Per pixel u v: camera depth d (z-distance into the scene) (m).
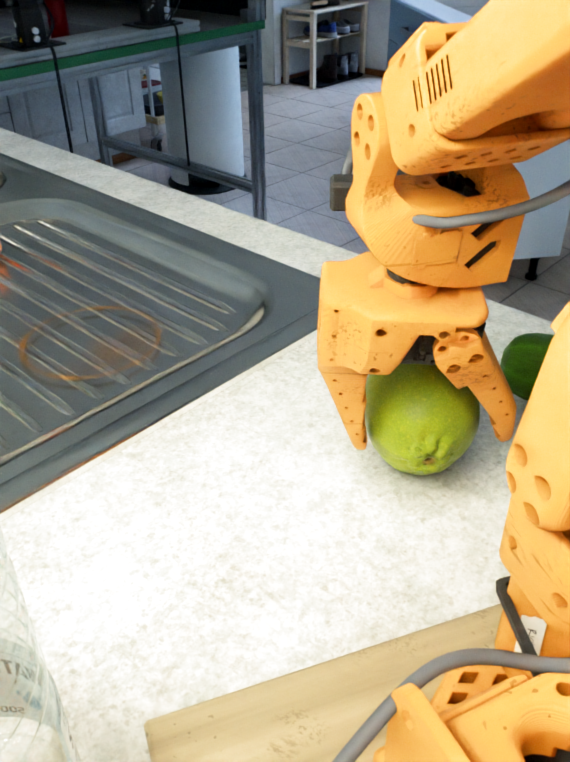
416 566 0.324
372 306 0.283
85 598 0.313
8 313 0.542
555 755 0.179
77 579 0.322
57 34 2.105
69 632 0.299
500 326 0.494
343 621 0.301
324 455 0.387
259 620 0.302
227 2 2.487
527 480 0.170
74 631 0.299
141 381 0.464
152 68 4.202
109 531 0.345
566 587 0.179
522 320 0.500
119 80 3.413
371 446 0.393
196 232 0.628
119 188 0.736
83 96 3.311
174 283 0.571
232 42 2.356
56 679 0.282
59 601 0.312
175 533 0.343
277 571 0.323
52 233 0.665
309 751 0.240
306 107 4.463
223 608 0.307
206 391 0.433
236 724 0.248
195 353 0.490
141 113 3.570
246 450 0.392
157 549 0.335
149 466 0.383
